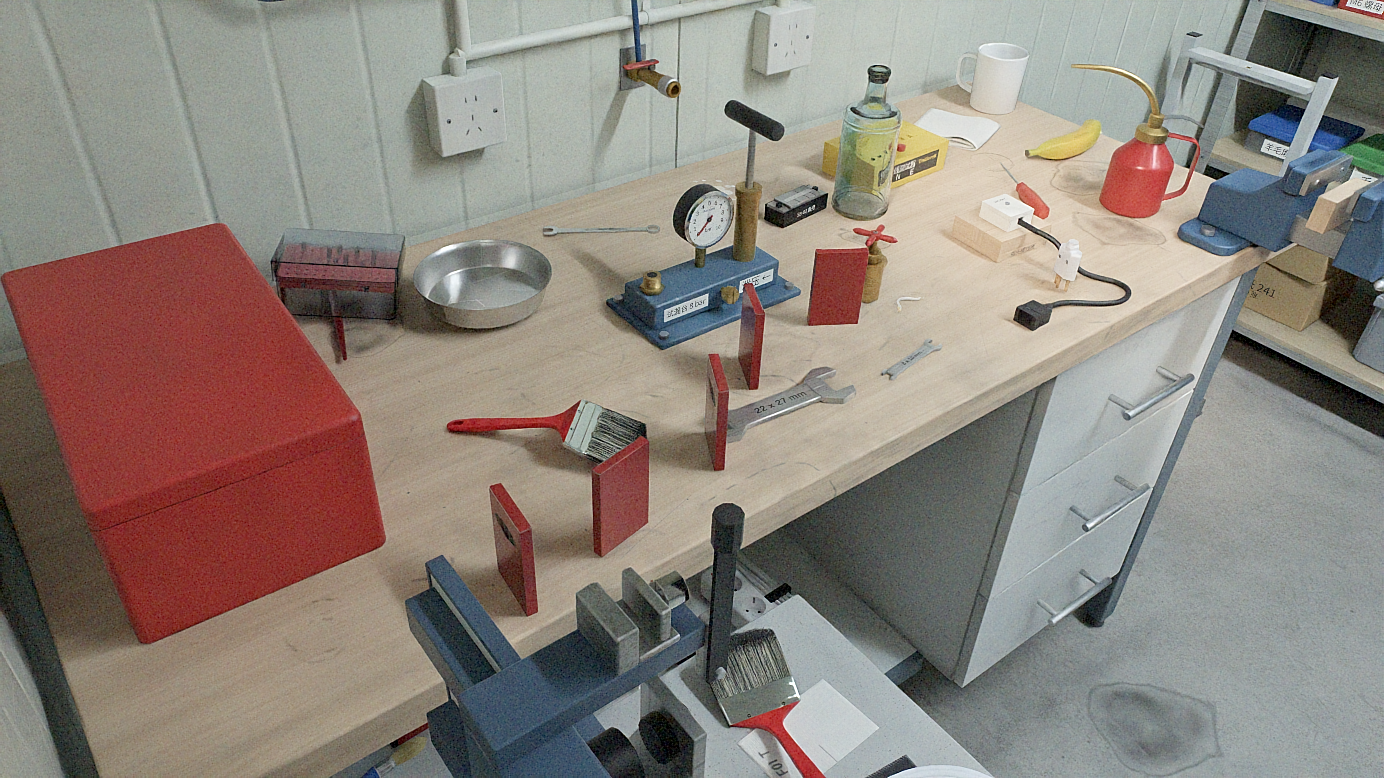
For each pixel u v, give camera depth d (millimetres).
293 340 847
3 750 526
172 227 1092
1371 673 1855
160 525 722
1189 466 2290
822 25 1528
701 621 477
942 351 1118
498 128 1235
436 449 958
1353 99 2541
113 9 962
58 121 980
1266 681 1830
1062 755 1694
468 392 1028
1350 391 2540
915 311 1180
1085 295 1222
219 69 1043
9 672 661
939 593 1555
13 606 838
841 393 1037
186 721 720
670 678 883
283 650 771
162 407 772
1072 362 1163
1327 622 1945
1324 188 1285
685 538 878
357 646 776
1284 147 2377
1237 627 1926
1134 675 1828
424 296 1089
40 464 922
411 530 874
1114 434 1452
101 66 979
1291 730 1752
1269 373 2588
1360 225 1204
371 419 989
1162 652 1872
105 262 932
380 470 932
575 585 831
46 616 790
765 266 1173
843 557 1727
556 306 1160
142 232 1076
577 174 1385
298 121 1118
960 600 1521
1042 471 1356
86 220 1038
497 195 1323
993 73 1619
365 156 1185
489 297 1148
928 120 1613
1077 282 1246
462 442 967
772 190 1414
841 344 1121
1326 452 2347
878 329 1147
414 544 861
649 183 1417
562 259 1244
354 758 738
